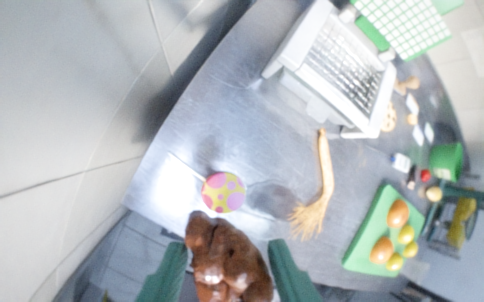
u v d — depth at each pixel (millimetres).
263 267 107
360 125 265
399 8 158
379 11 181
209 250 104
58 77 93
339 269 366
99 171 259
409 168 412
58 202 162
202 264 100
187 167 281
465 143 389
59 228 179
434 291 501
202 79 288
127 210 714
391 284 440
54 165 133
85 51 106
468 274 304
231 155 302
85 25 88
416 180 393
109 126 221
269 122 314
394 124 376
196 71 528
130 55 172
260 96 309
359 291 1524
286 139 322
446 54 262
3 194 63
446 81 326
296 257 336
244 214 309
